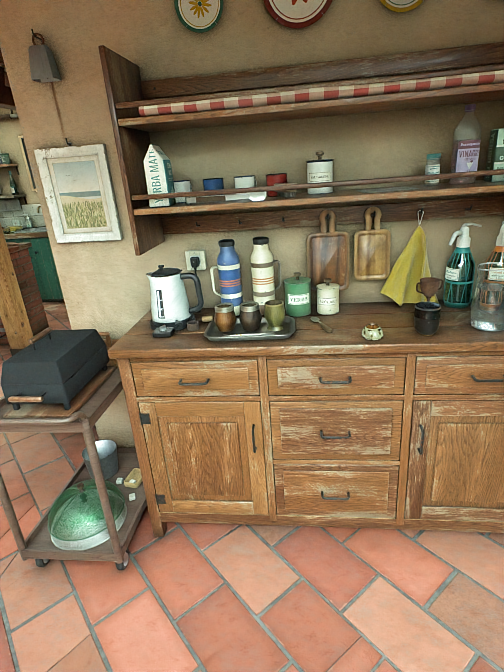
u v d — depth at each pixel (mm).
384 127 1553
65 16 1529
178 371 1517
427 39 1443
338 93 1270
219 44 1510
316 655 1361
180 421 1611
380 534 1774
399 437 1528
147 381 1546
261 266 1660
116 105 1349
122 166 1411
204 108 1326
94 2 1503
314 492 1657
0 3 1536
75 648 1437
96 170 1710
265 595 1559
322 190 1523
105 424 2191
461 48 1429
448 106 1508
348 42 1468
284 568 1657
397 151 1578
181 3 1466
